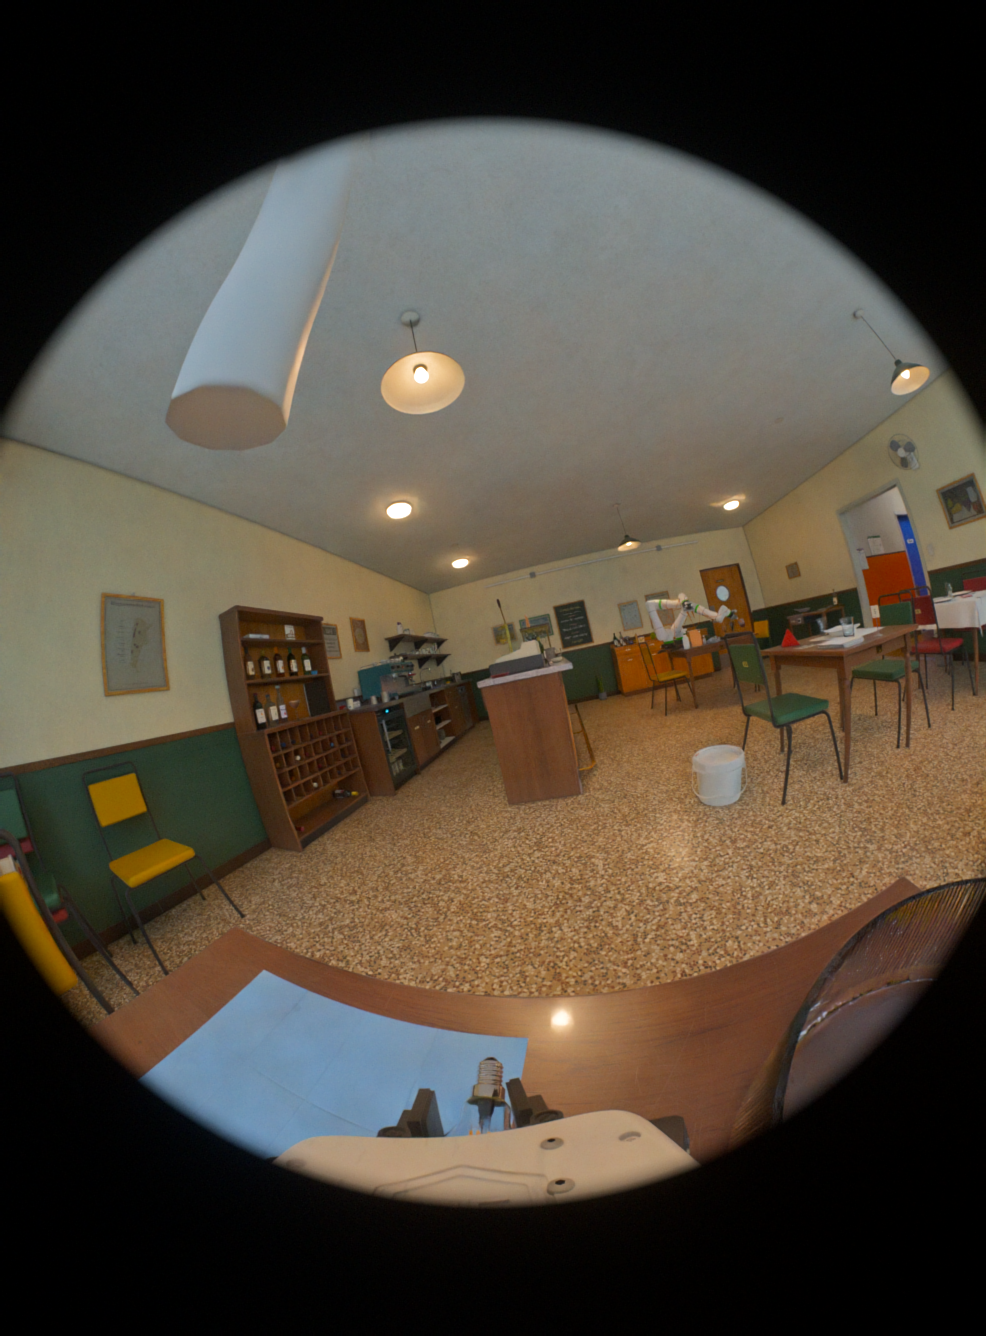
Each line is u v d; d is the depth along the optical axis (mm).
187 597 1641
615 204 375
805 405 1479
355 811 2548
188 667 1602
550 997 174
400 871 1529
